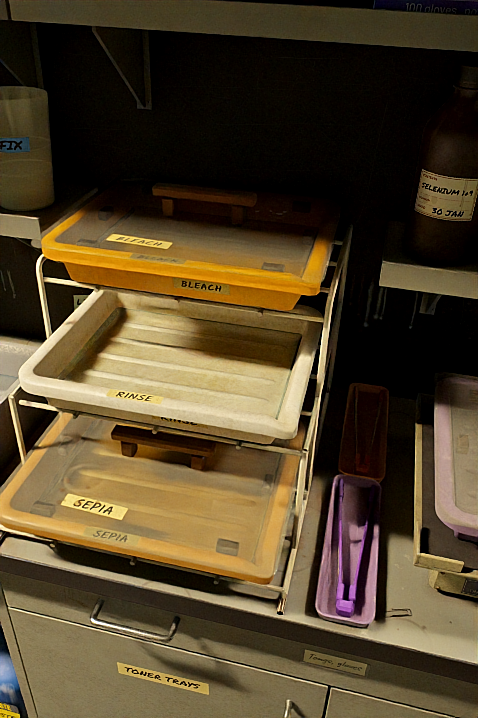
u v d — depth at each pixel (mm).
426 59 778
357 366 1035
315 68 812
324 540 764
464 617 699
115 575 729
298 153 875
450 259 763
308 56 807
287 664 767
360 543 777
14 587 818
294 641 739
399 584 733
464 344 969
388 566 754
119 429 767
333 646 691
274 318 873
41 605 826
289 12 624
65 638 856
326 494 850
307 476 830
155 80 867
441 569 656
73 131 934
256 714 845
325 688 775
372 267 938
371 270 941
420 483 761
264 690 809
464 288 733
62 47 873
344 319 995
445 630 685
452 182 714
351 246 928
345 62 800
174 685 854
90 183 972
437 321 960
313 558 760
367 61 794
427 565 658
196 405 674
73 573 732
